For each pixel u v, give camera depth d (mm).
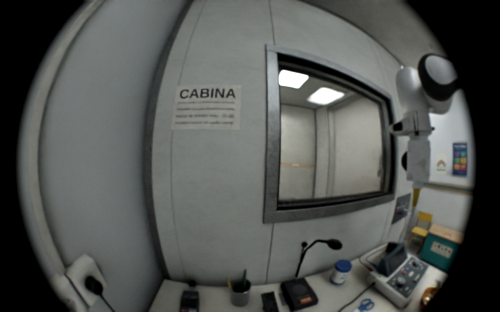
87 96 146
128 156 343
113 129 262
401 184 506
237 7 371
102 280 119
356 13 461
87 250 132
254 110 401
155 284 372
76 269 69
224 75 387
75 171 141
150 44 312
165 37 385
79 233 125
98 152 214
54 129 76
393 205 502
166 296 294
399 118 487
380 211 485
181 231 394
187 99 379
